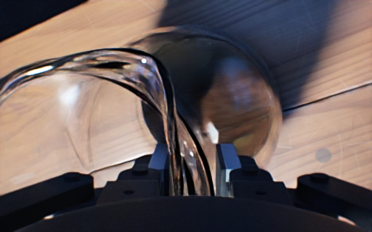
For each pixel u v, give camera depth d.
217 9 0.383
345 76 0.366
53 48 0.433
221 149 0.158
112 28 0.413
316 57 0.369
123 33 0.411
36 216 0.105
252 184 0.102
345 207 0.105
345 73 0.366
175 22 0.395
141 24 0.404
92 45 0.421
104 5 0.410
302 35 0.369
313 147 0.385
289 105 0.383
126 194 0.096
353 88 0.373
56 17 0.426
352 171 0.380
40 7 0.759
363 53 0.359
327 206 0.110
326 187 0.115
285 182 0.398
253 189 0.099
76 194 0.115
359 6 0.353
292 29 0.370
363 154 0.375
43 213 0.106
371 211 0.099
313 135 0.383
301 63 0.374
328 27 0.362
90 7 0.414
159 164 0.140
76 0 0.739
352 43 0.360
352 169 0.380
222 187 0.135
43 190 0.113
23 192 0.112
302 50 0.371
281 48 0.376
